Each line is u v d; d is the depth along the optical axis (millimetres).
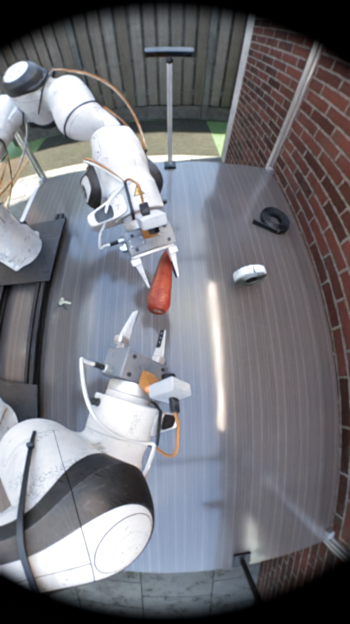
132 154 256
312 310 626
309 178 743
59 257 713
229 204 777
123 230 740
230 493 455
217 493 458
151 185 282
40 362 589
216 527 416
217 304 640
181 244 713
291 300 639
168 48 355
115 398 218
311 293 646
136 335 615
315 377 555
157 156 2104
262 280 622
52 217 784
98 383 572
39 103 293
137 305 645
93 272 686
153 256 699
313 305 632
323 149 594
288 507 420
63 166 2146
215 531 411
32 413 498
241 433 516
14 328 629
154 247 317
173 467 491
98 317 635
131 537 78
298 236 726
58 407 548
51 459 111
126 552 72
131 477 111
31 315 600
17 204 1951
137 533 82
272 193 806
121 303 648
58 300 657
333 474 440
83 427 530
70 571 51
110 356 264
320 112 522
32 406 505
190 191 803
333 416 508
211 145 2201
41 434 144
